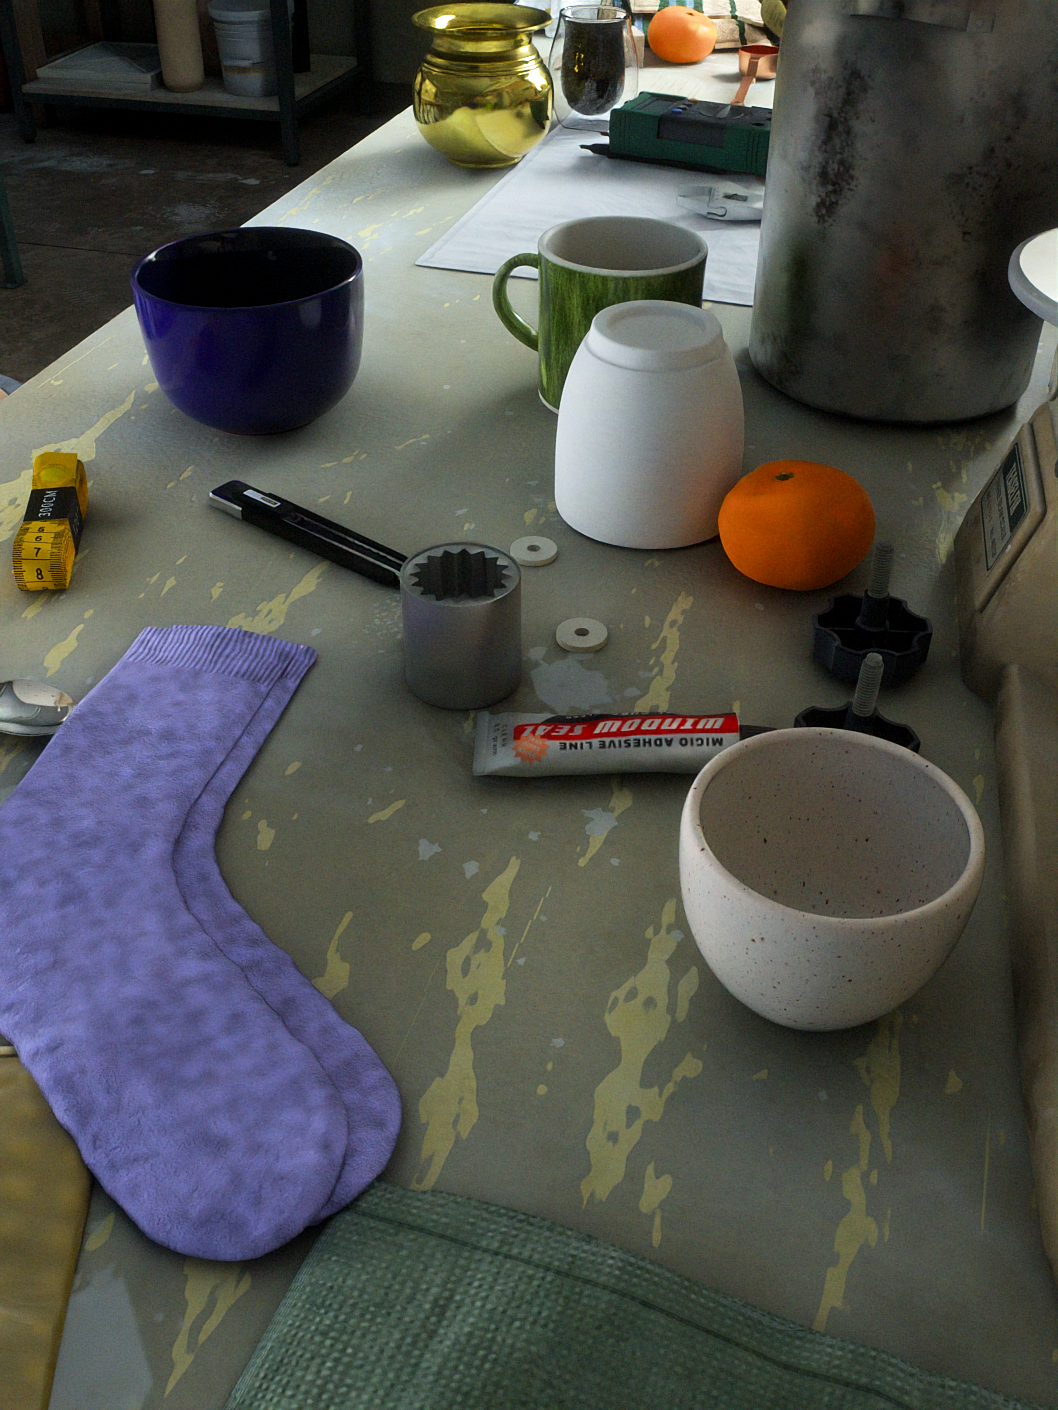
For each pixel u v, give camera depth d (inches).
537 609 24.21
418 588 21.15
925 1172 15.45
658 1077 16.47
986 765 21.03
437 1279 13.93
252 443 28.98
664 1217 15.00
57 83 163.94
